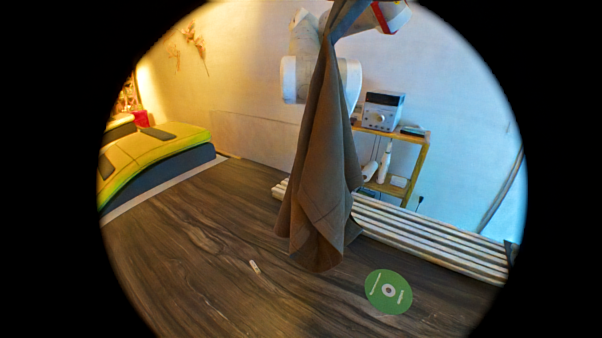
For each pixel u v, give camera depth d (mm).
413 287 443
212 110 2187
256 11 1398
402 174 1489
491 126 1014
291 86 433
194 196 718
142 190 1012
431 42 974
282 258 507
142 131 1257
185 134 1209
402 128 1116
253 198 722
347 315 390
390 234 538
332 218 259
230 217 631
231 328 356
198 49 1939
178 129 1299
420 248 501
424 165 1365
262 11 1376
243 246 535
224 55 1802
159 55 2387
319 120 223
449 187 1339
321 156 232
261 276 461
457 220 1417
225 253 511
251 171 894
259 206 684
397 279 460
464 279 453
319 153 232
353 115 1296
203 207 667
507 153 1021
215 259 493
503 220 1187
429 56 1021
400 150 1408
